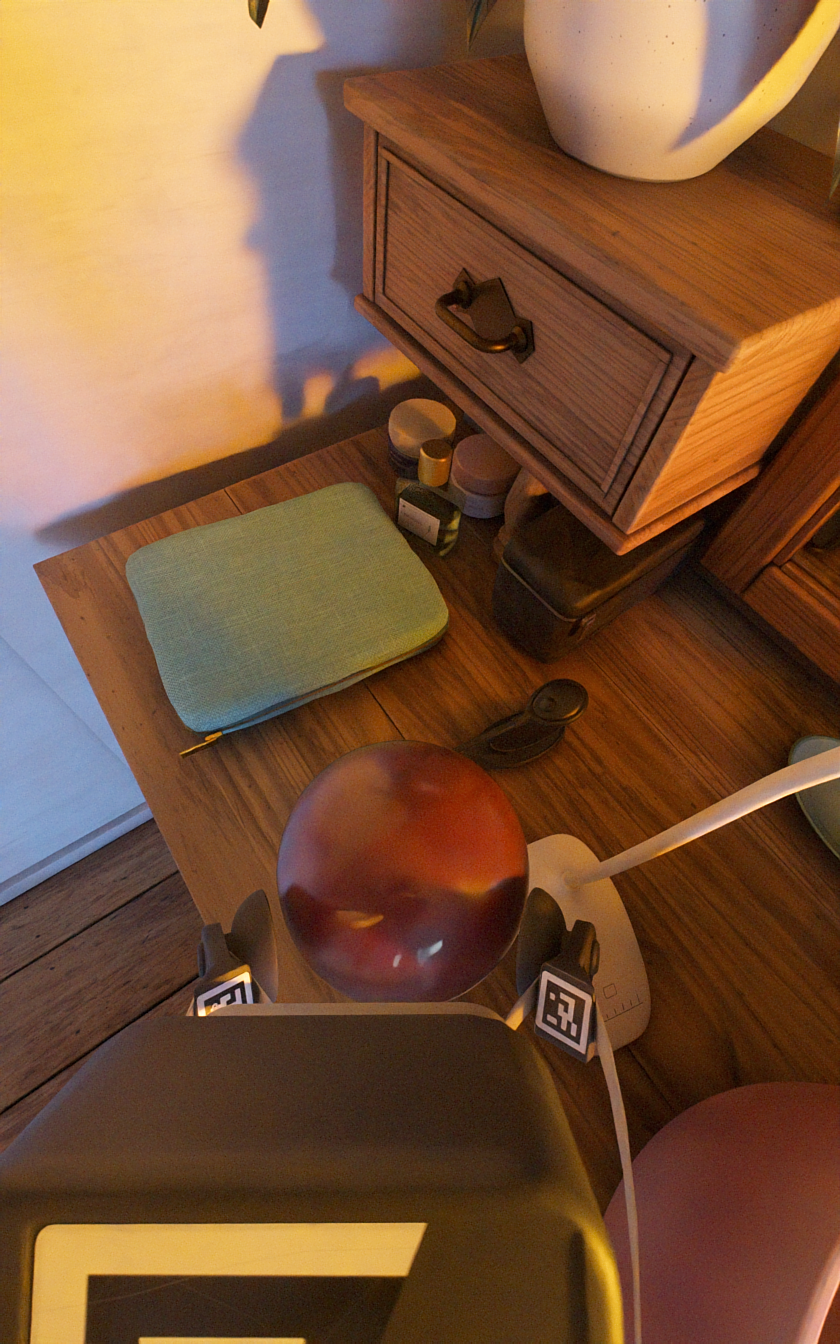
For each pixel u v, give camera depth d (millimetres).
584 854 370
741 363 244
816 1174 188
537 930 217
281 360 550
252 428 588
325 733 437
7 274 386
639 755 446
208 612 446
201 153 399
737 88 256
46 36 320
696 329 246
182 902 1032
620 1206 264
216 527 487
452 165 313
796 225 294
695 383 268
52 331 424
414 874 220
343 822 232
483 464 526
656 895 395
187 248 436
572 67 267
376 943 218
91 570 496
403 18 409
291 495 557
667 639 503
